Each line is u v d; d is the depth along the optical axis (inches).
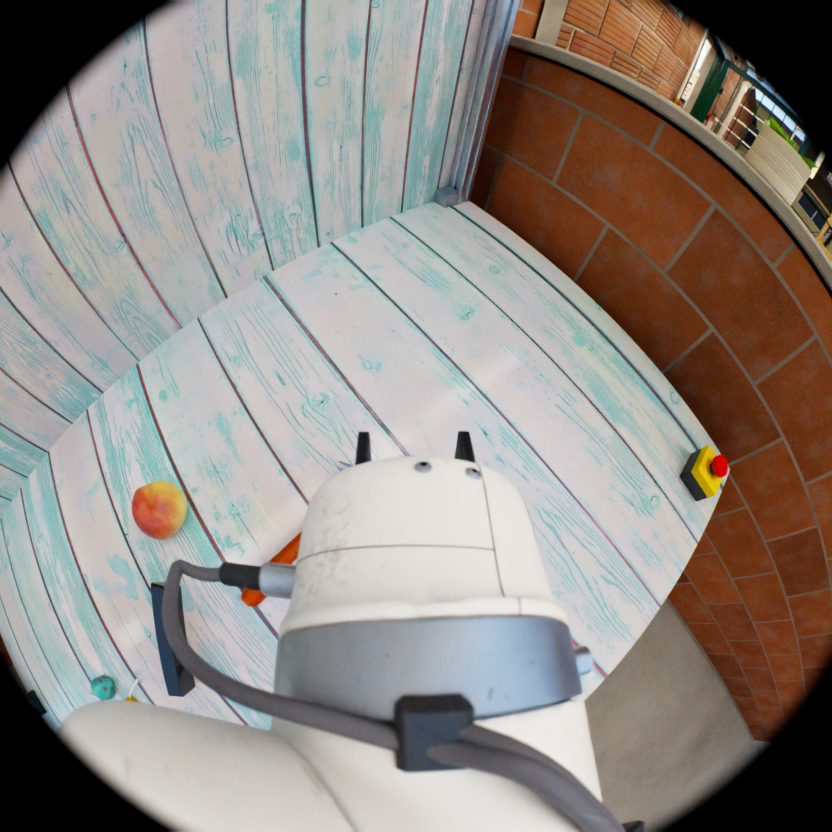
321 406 19.35
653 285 23.52
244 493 16.98
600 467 19.61
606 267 26.51
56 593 11.60
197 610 14.05
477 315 22.97
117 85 4.63
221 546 15.70
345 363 20.55
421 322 22.24
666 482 19.65
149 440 17.26
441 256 24.96
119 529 14.83
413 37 11.75
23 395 11.22
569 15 13.46
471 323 22.64
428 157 22.87
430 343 21.67
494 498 3.81
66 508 14.32
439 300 23.14
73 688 8.50
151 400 18.25
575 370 22.15
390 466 4.00
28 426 12.62
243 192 15.96
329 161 18.10
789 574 18.97
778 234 10.90
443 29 11.73
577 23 14.68
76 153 5.85
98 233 10.47
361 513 3.52
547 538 17.68
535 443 19.79
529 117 21.27
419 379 20.61
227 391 19.09
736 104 46.17
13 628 7.88
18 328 8.79
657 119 13.20
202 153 11.88
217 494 16.74
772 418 18.28
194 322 20.76
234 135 12.28
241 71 8.92
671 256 20.41
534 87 18.38
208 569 3.61
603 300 29.05
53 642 9.65
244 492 17.00
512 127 23.31
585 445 20.07
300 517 16.90
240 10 5.14
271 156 15.10
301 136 15.14
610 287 27.49
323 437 18.68
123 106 5.99
